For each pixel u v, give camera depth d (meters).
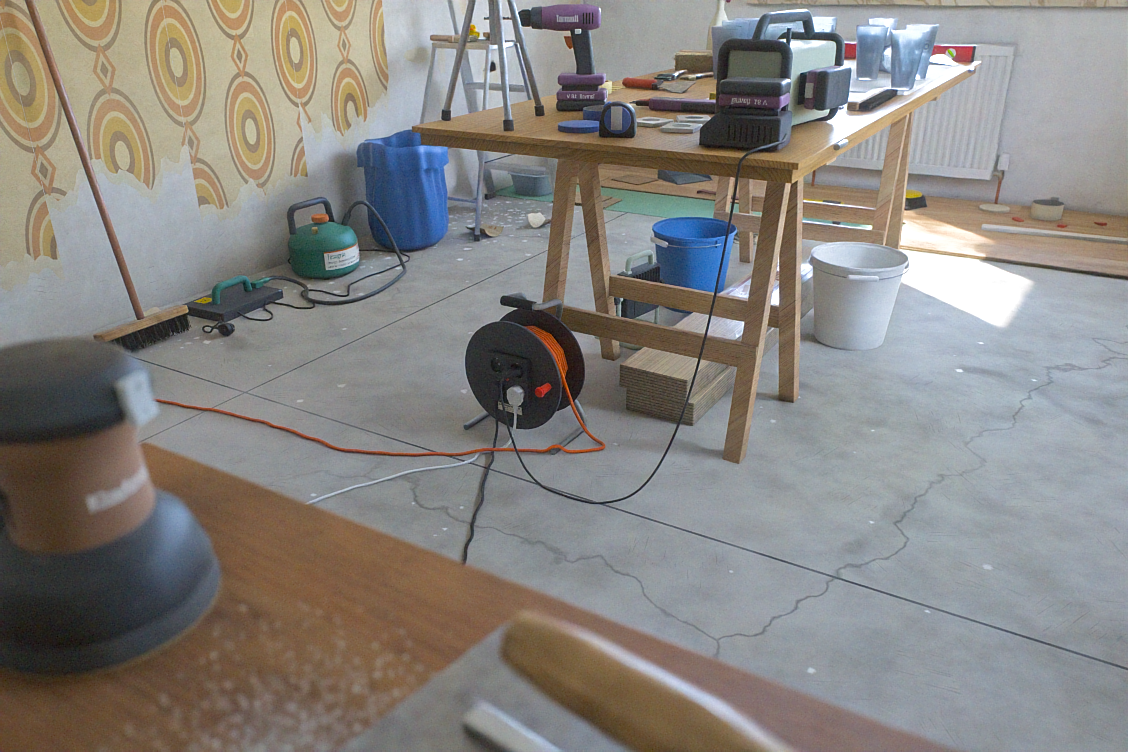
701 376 2.313
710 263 2.948
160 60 2.970
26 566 0.460
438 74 4.166
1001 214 4.145
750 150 1.652
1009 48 4.009
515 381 2.156
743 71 1.771
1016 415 2.328
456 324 2.972
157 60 2.961
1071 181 4.156
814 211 3.302
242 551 0.563
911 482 2.034
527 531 1.875
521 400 2.147
